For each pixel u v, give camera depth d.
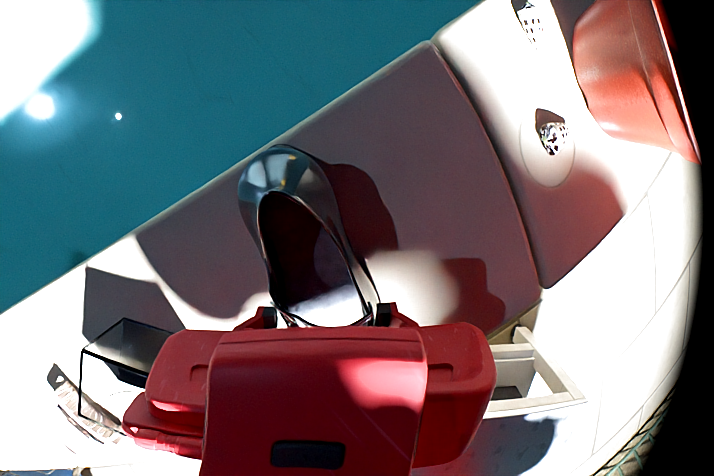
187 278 0.338
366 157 0.251
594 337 0.348
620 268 0.297
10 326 0.463
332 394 0.081
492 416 0.302
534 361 0.385
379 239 0.254
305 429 0.084
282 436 0.087
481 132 0.198
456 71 0.206
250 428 0.092
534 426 0.252
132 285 0.367
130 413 0.191
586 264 0.381
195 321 0.340
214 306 0.329
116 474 1.122
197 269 0.333
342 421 0.079
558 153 0.157
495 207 0.199
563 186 0.157
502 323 0.199
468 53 0.192
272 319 0.245
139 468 1.069
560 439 0.211
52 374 0.441
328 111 0.261
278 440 0.088
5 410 0.506
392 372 0.074
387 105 0.236
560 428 0.217
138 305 0.367
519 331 0.475
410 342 0.077
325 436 0.081
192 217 0.328
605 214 0.126
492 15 0.171
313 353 0.087
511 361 0.419
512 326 0.514
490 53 0.181
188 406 0.171
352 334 0.087
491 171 0.198
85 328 0.403
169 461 1.008
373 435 0.074
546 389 0.438
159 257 0.349
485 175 0.201
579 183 0.145
